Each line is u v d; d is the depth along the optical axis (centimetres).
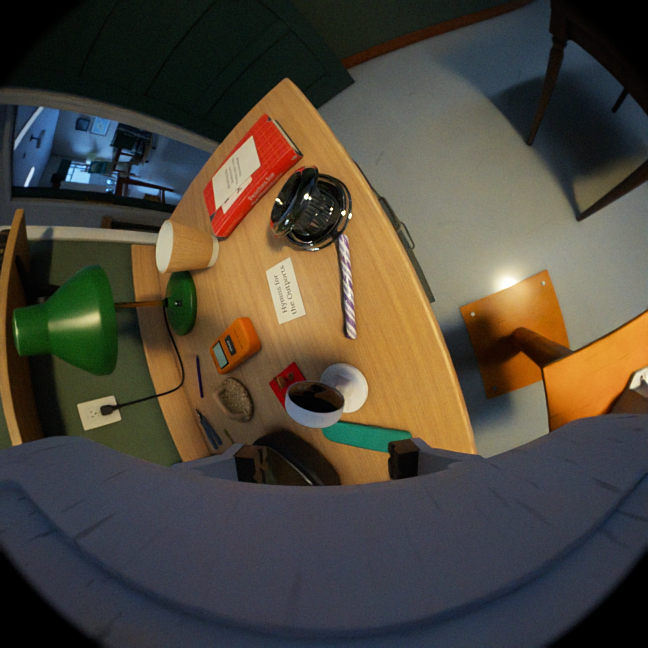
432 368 24.3
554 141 56.0
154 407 51.5
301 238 30.2
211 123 105.9
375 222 26.3
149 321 57.1
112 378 44.3
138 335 55.2
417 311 24.8
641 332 11.7
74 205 119.1
